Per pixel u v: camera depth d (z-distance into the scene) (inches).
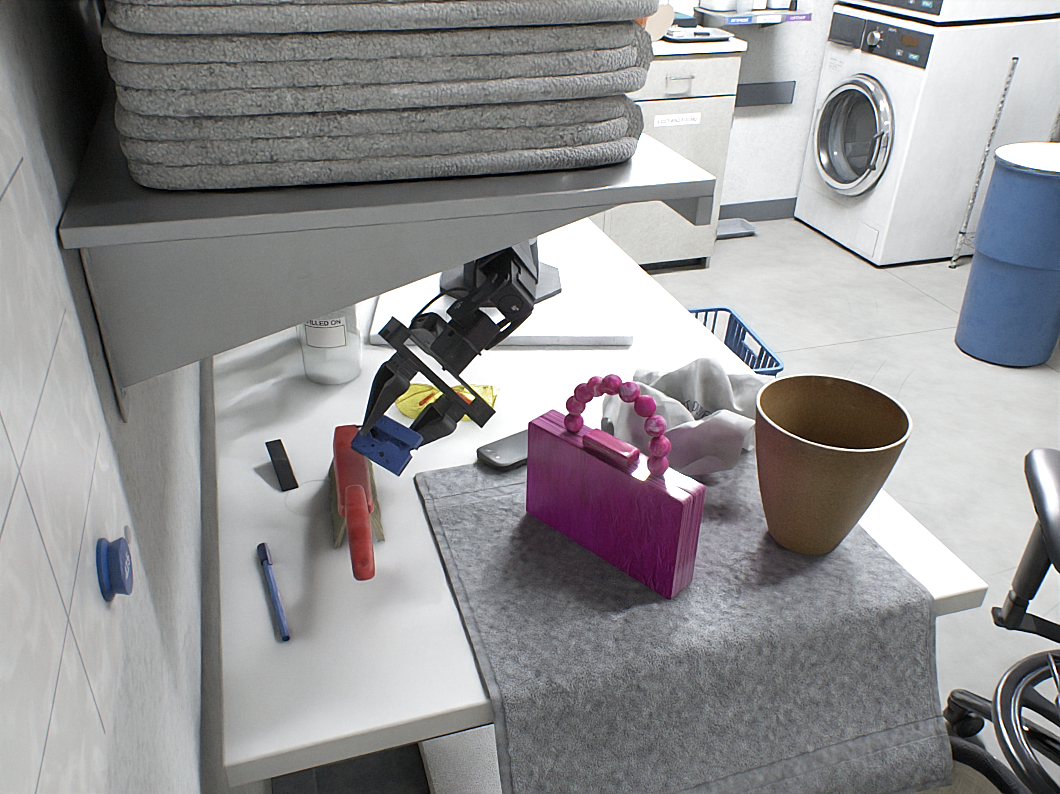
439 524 38.68
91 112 26.78
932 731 35.84
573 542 37.79
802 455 33.71
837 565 36.93
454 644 33.00
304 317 24.21
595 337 53.48
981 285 126.18
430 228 24.01
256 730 29.68
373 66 20.93
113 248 21.88
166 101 20.08
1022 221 118.29
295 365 50.97
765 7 151.05
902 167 149.00
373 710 30.42
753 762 33.86
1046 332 124.94
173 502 31.92
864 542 38.23
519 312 37.66
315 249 23.37
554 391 49.01
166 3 19.03
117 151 24.17
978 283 126.70
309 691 31.07
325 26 20.02
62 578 13.85
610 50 22.67
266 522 38.89
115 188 21.55
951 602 36.12
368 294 24.43
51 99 21.17
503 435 45.12
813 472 33.88
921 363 128.88
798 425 38.69
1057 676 55.91
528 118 22.69
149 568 24.87
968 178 154.13
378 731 29.91
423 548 37.56
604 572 36.24
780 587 35.73
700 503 33.49
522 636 33.17
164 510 29.39
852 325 139.22
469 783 56.20
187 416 41.19
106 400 22.15
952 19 138.07
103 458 18.26
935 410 117.78
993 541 95.10
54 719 12.47
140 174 21.31
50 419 14.51
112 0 19.55
